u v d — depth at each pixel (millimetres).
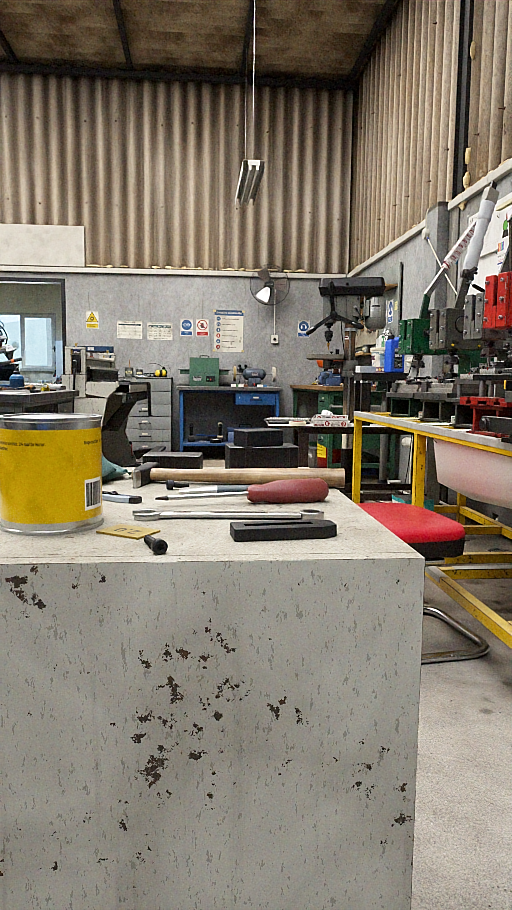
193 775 533
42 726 517
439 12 4957
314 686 534
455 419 2471
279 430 999
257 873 548
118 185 7407
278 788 541
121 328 7540
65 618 509
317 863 552
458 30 4628
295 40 6722
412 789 553
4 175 7293
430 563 2048
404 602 533
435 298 4669
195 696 526
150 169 7429
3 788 520
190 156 7443
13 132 7272
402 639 537
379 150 6586
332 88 7422
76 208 7417
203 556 527
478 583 2912
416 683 542
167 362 7633
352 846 553
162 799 533
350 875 556
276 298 7501
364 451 6758
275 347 7729
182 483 849
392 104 6191
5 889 529
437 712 1768
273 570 520
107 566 508
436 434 2381
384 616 533
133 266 7517
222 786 536
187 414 7721
